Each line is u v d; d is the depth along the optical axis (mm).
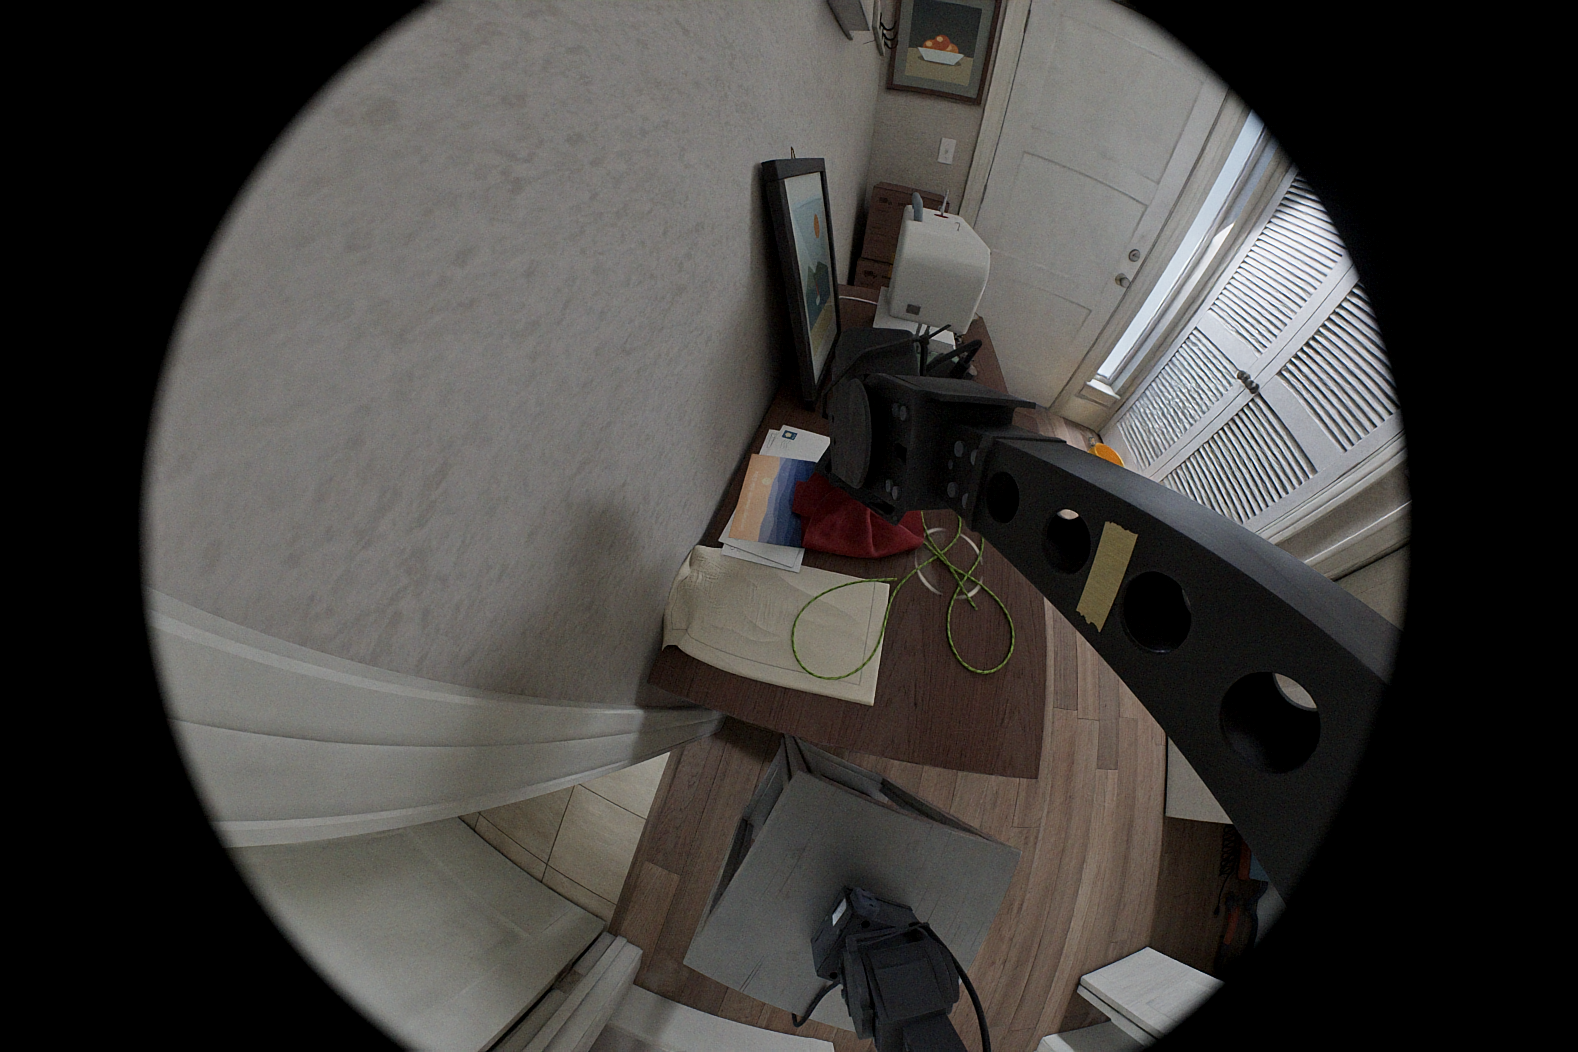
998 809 769
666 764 885
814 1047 365
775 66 184
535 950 380
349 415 62
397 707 81
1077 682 953
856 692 339
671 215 183
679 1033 357
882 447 149
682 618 375
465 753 117
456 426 106
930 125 786
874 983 123
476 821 714
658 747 424
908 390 114
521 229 96
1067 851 648
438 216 62
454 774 109
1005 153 769
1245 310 538
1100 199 731
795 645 366
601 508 227
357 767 61
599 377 186
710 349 318
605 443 212
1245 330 561
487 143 60
